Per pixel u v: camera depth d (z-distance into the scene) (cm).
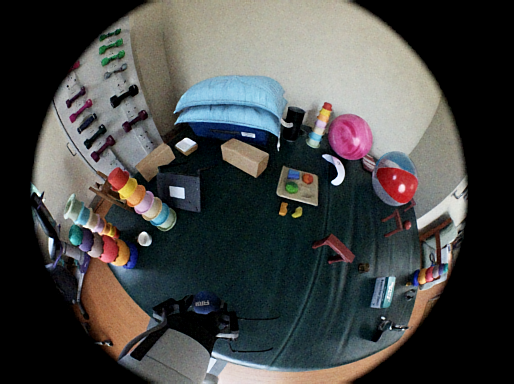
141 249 35.2
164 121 139.1
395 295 19.1
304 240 40.7
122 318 32.7
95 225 23.0
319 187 53.9
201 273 33.8
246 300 29.7
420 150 42.0
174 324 7.1
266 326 24.3
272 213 46.5
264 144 64.5
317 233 41.9
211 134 67.4
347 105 73.8
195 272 33.8
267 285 32.6
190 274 33.2
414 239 33.0
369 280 28.8
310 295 29.8
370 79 43.1
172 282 30.7
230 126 57.1
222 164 59.9
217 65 85.6
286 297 30.1
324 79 66.5
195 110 51.2
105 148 43.9
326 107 49.7
